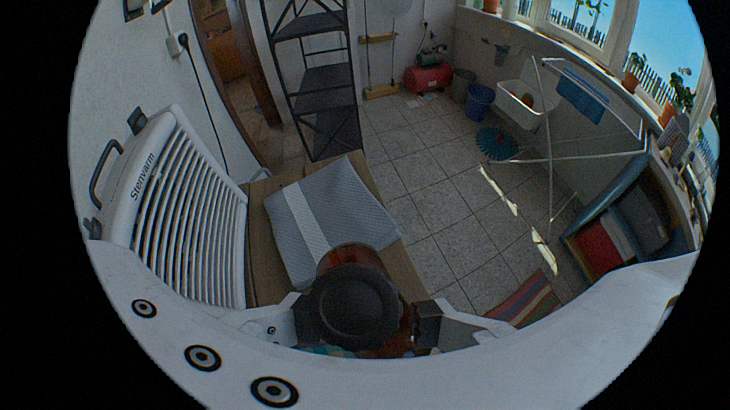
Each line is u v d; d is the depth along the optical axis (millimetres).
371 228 266
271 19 1076
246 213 275
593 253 638
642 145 480
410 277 222
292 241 244
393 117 1771
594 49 740
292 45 1276
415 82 1850
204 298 96
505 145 1516
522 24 1158
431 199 1198
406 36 1758
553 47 978
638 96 523
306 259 228
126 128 127
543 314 589
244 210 256
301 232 258
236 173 634
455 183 1278
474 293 774
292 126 1695
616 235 496
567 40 915
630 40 463
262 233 253
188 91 384
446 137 1591
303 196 300
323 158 1253
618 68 623
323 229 264
